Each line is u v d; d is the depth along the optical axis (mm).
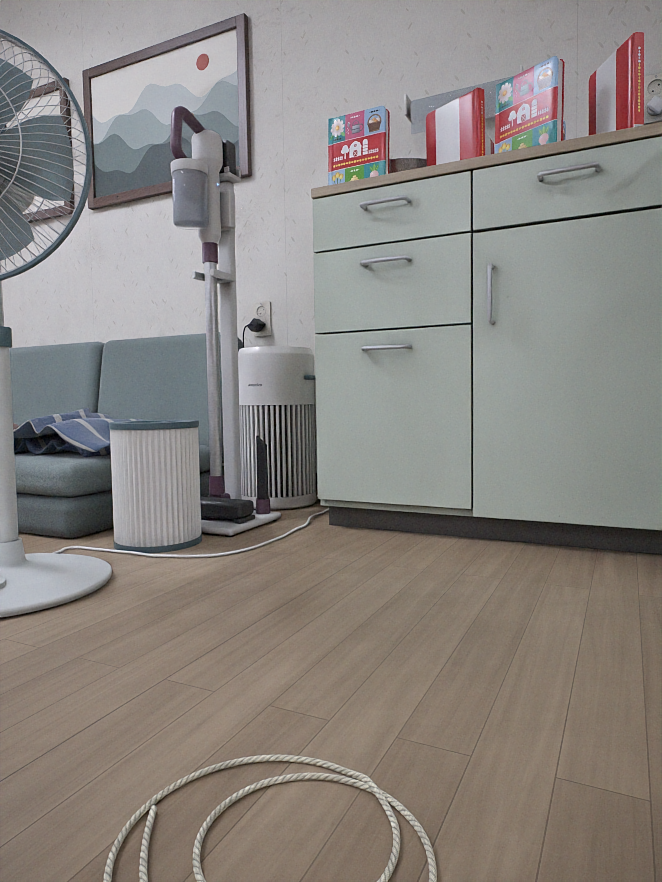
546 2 1650
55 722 636
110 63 2320
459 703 662
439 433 1382
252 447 1811
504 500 1327
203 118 2159
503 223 1291
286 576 1142
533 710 645
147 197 2302
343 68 1925
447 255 1349
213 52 2123
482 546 1344
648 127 1157
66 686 716
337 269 1470
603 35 1594
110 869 429
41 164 984
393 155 1870
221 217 1608
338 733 607
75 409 2284
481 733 603
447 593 1029
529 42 1676
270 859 442
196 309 2243
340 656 786
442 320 1363
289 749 580
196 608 975
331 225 1470
